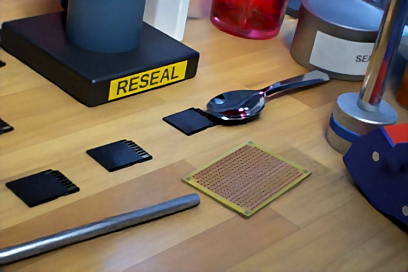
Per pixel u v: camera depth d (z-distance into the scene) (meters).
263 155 0.512
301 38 0.645
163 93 0.563
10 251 0.381
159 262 0.406
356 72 0.636
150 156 0.486
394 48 0.511
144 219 0.428
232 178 0.482
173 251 0.415
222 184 0.474
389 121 0.526
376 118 0.526
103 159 0.473
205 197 0.463
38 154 0.469
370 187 0.488
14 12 0.634
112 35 0.549
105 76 0.525
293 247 0.437
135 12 0.551
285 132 0.547
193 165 0.490
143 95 0.555
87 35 0.549
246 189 0.474
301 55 0.646
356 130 0.525
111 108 0.531
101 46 0.552
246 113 0.554
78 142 0.488
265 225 0.450
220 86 0.589
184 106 0.552
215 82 0.593
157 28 0.645
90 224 0.409
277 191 0.479
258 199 0.468
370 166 0.486
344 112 0.527
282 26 0.714
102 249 0.406
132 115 0.528
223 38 0.666
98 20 0.543
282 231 0.448
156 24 0.644
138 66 0.545
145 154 0.488
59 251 0.398
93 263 0.396
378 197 0.483
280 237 0.443
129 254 0.407
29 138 0.481
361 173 0.494
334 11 0.644
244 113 0.554
